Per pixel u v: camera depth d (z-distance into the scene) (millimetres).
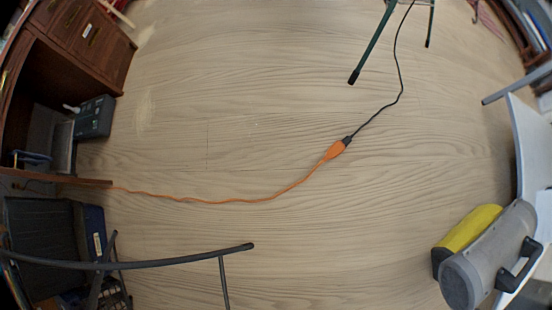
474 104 651
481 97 662
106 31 421
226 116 619
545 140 407
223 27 679
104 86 515
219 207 577
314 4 705
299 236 567
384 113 627
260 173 594
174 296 520
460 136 622
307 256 557
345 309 523
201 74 643
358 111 626
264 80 639
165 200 576
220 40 668
